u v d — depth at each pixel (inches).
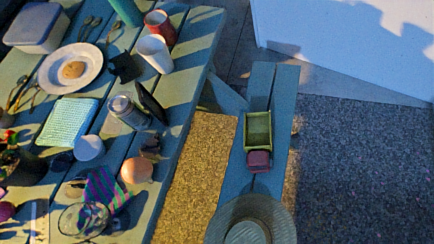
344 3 49.39
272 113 43.54
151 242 51.05
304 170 56.82
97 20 37.13
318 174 56.37
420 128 60.72
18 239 24.69
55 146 28.81
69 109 29.92
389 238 50.61
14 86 32.46
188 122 30.62
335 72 68.16
